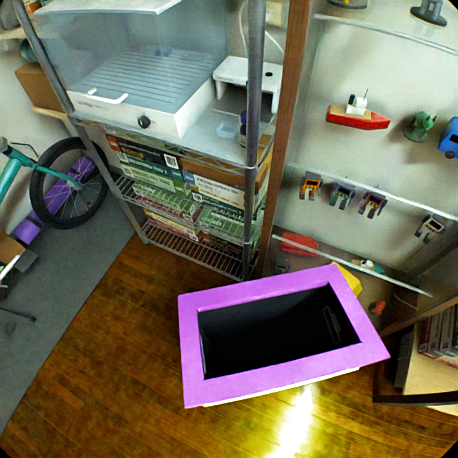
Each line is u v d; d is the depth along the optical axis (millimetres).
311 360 461
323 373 442
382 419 949
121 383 1069
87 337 1174
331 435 936
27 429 960
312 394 1020
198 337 515
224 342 1060
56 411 1007
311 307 779
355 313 518
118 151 949
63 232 1479
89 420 992
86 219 1482
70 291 1291
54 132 1475
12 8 692
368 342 471
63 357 1127
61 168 1611
